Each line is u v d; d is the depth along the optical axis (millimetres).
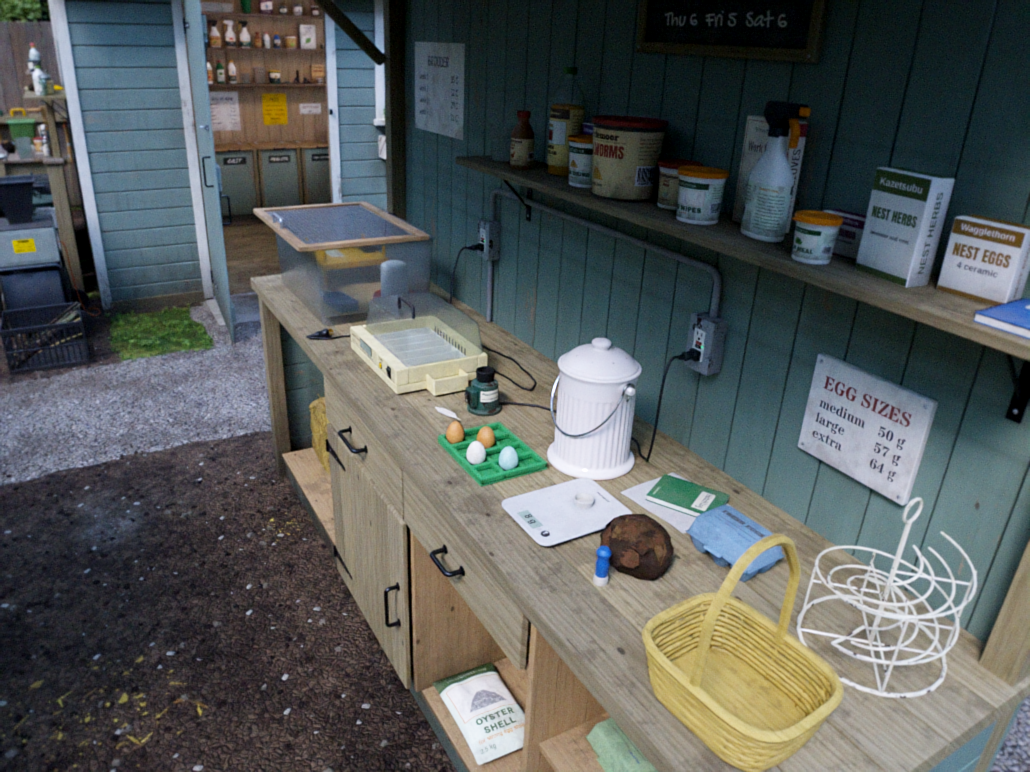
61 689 2107
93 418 3605
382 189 5599
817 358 1408
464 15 2356
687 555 1416
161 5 4439
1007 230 1007
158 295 5079
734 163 1520
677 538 1464
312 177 7446
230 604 2477
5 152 5774
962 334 974
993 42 1051
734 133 1506
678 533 1480
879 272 1147
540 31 2018
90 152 4551
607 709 1115
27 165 5644
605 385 1565
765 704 1085
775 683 1110
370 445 1916
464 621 2023
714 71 1520
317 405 3026
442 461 1694
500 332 2459
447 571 1510
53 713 2029
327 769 1922
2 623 2328
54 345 4052
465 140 2497
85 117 4464
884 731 1051
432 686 2060
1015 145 1053
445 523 1558
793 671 1085
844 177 1308
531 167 1967
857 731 1051
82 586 2512
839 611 1285
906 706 1095
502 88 2238
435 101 2635
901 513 1326
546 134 2082
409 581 2023
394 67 2791
